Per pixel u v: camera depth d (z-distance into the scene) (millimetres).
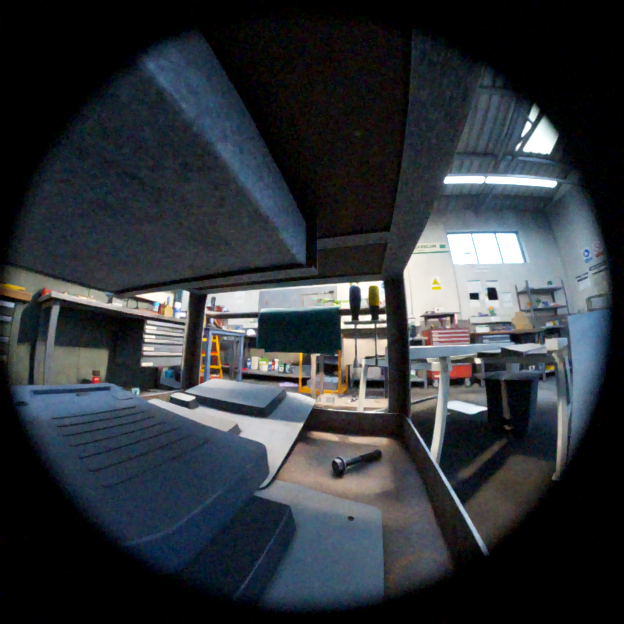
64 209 97
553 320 2635
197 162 86
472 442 1030
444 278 3519
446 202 3632
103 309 1026
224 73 76
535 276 2899
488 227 3382
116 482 107
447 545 108
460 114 97
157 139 69
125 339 1377
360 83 94
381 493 207
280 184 159
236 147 95
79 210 103
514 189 2867
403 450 316
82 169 72
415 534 132
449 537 113
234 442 228
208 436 233
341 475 255
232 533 118
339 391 2236
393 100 102
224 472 163
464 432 1201
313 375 1765
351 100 106
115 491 98
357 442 365
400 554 112
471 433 1161
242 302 4795
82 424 170
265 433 349
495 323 3055
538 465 589
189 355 594
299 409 447
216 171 93
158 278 263
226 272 244
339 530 150
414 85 86
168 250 181
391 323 448
